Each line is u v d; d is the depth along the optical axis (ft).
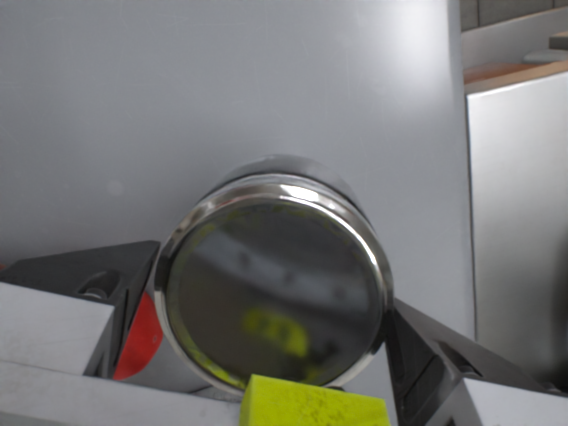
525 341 1.539
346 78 0.811
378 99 0.830
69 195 0.882
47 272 0.372
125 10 0.745
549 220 1.335
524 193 1.292
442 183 0.910
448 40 0.791
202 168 0.872
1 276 0.343
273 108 0.828
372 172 0.893
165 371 1.092
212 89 0.808
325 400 0.273
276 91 0.815
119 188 0.881
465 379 0.376
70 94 0.799
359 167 0.887
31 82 0.787
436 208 0.934
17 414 0.245
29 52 0.765
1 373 0.262
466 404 0.364
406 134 0.862
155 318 0.886
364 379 1.136
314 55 0.791
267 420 0.250
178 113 0.824
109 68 0.784
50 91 0.795
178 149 0.853
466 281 1.023
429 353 0.438
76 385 0.270
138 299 0.483
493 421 0.344
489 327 1.504
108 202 0.893
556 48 1.609
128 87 0.799
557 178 1.276
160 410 0.271
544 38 3.125
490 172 1.258
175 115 0.825
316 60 0.795
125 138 0.839
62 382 0.269
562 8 3.052
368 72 0.808
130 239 0.931
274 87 0.812
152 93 0.806
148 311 0.863
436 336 0.475
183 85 0.802
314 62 0.796
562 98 1.175
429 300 1.037
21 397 0.254
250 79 0.804
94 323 0.317
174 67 0.788
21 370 0.267
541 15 3.058
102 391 0.271
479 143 1.219
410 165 0.890
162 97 0.810
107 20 0.750
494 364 0.439
